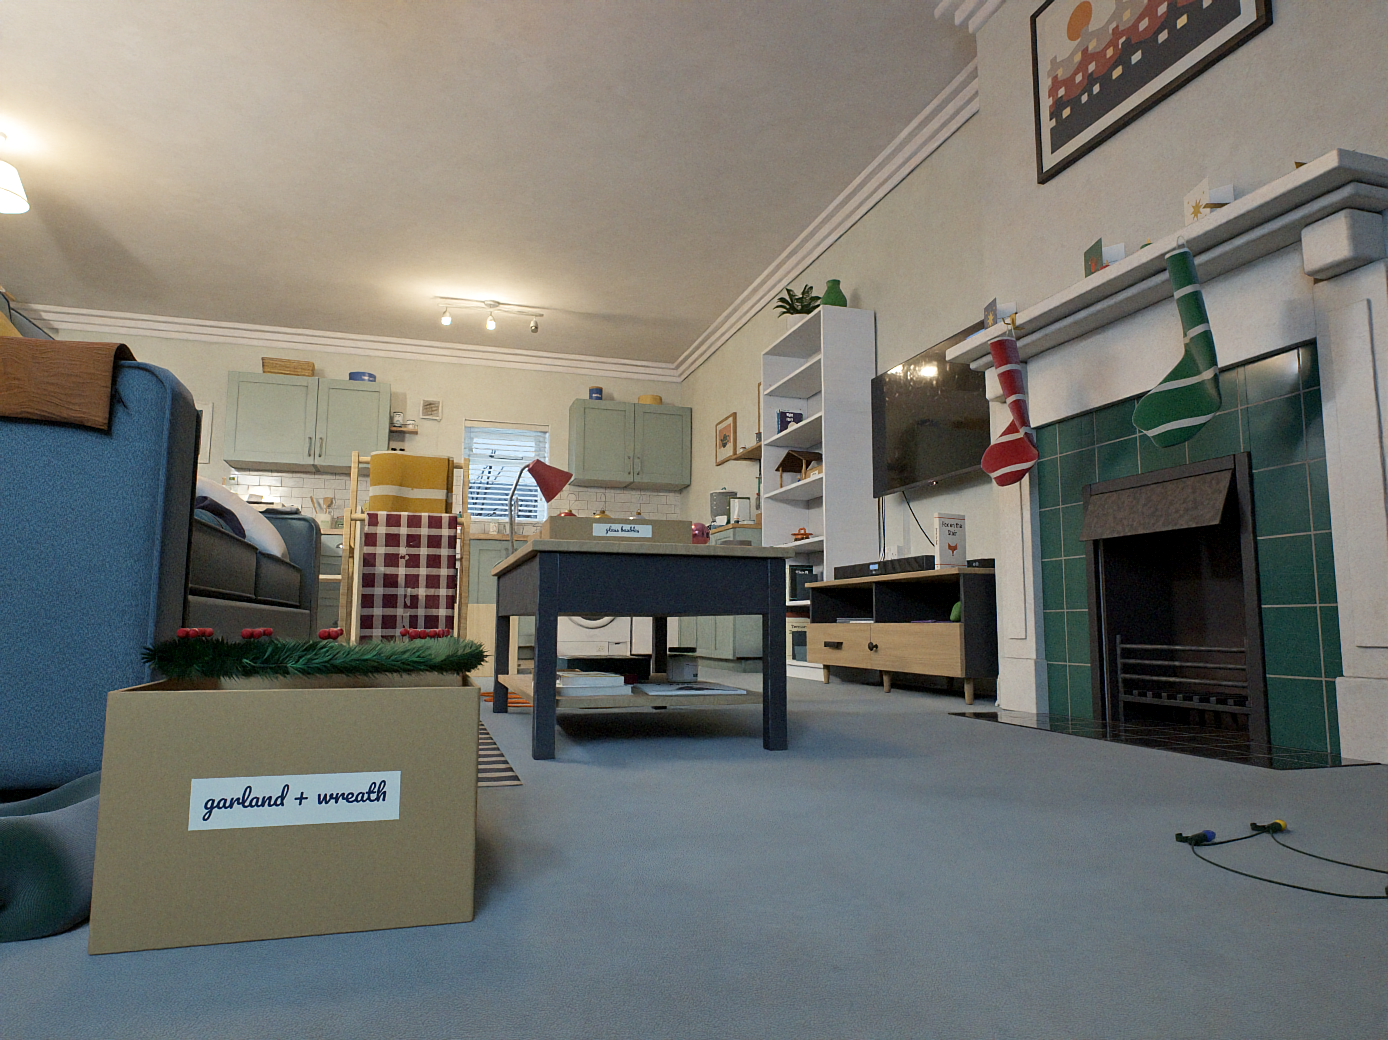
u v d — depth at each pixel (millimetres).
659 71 3581
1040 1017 582
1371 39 1794
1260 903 824
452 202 4703
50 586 1083
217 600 1479
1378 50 1780
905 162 4091
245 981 633
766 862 961
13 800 1269
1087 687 2470
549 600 1720
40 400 1081
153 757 705
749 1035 554
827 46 3421
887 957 686
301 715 740
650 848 1019
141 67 3568
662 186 4521
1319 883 890
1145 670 2449
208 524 1467
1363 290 1747
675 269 5575
